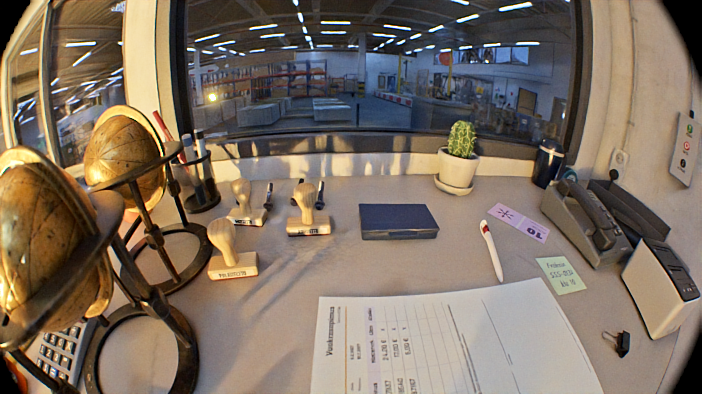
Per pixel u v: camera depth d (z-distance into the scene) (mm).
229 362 155
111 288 90
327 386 146
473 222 353
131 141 159
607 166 510
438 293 231
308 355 172
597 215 232
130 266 104
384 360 167
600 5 222
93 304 85
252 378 146
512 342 163
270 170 486
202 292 220
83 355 92
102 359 106
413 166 517
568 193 307
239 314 203
